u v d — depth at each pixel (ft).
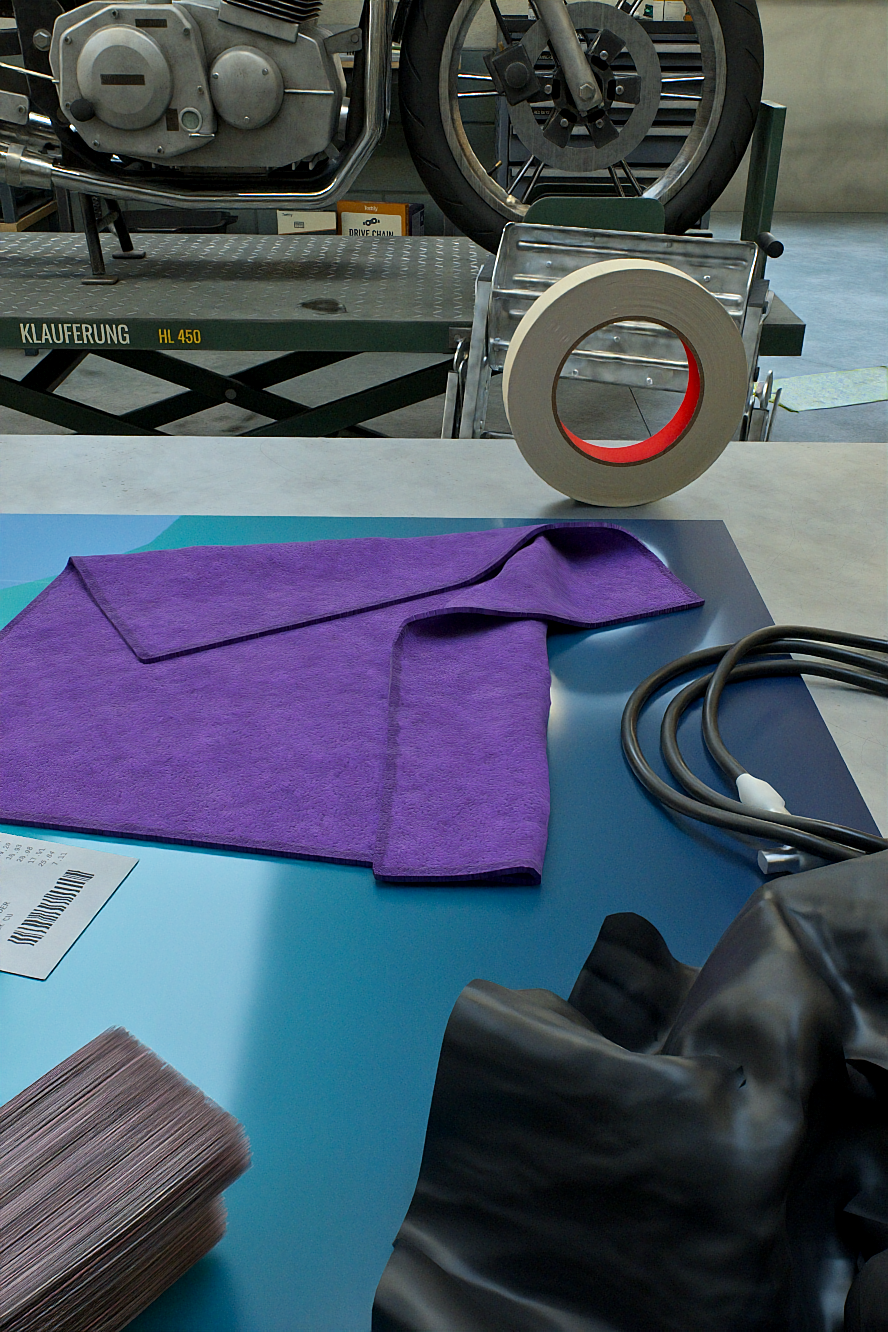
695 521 2.145
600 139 7.161
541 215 7.323
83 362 13.212
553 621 1.807
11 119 6.873
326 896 1.264
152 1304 0.875
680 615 1.828
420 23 6.944
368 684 1.625
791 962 0.868
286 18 6.535
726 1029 0.856
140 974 1.163
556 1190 0.846
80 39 6.436
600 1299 0.837
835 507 2.243
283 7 6.567
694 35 11.932
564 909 1.250
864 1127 0.881
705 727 1.525
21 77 7.619
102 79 6.469
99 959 1.180
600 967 1.074
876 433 11.407
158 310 6.814
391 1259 0.776
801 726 1.560
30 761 1.459
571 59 6.832
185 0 6.698
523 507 2.228
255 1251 0.912
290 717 1.551
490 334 6.361
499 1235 0.870
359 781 1.429
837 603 1.898
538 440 2.161
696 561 1.998
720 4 6.902
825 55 21.003
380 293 7.230
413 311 6.852
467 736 1.499
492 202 7.423
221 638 1.716
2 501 2.228
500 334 6.470
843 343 14.214
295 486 2.308
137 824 1.353
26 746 1.487
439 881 1.273
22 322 6.684
